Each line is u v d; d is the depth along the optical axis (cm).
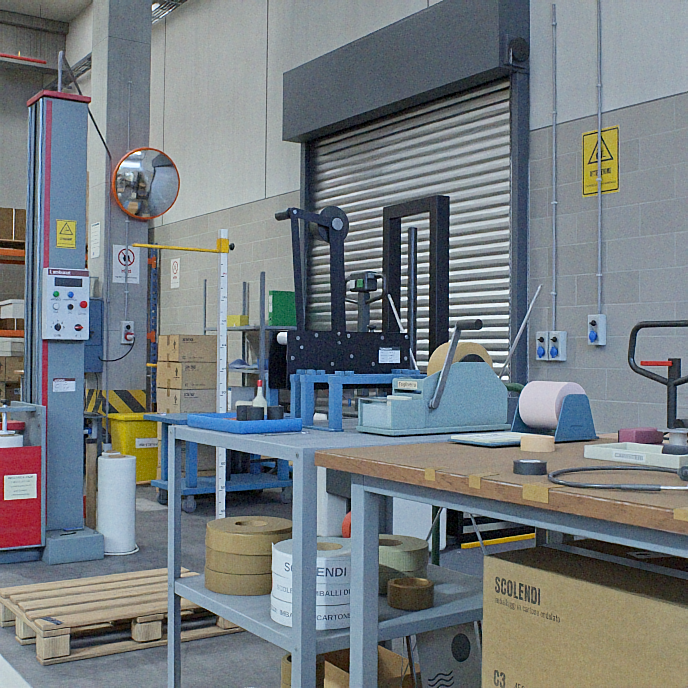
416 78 690.0
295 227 234.5
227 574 216.1
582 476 141.3
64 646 319.9
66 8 1381.2
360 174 794.3
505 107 652.3
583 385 595.8
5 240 1044.1
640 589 147.2
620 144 572.9
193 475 625.6
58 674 308.2
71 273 487.9
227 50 1002.4
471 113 680.9
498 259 653.0
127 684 300.3
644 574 157.2
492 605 171.0
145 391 806.0
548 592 159.5
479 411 220.6
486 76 642.6
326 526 524.9
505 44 619.3
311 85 808.2
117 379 791.5
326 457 173.5
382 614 201.2
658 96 549.8
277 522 227.8
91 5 1360.0
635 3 563.4
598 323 578.4
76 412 497.6
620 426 571.3
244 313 957.4
